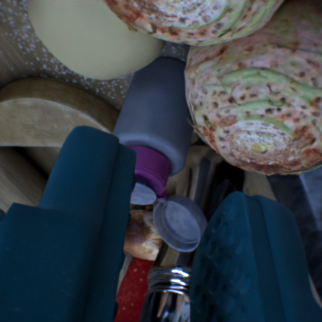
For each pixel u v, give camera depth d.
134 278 0.783
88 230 0.065
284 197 0.545
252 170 0.376
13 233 0.060
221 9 0.262
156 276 0.471
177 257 0.468
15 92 0.506
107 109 0.513
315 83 0.311
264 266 0.075
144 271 0.789
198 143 0.537
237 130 0.337
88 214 0.067
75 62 0.405
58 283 0.056
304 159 0.346
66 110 0.498
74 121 0.508
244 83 0.319
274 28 0.315
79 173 0.075
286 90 0.312
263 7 0.272
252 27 0.286
